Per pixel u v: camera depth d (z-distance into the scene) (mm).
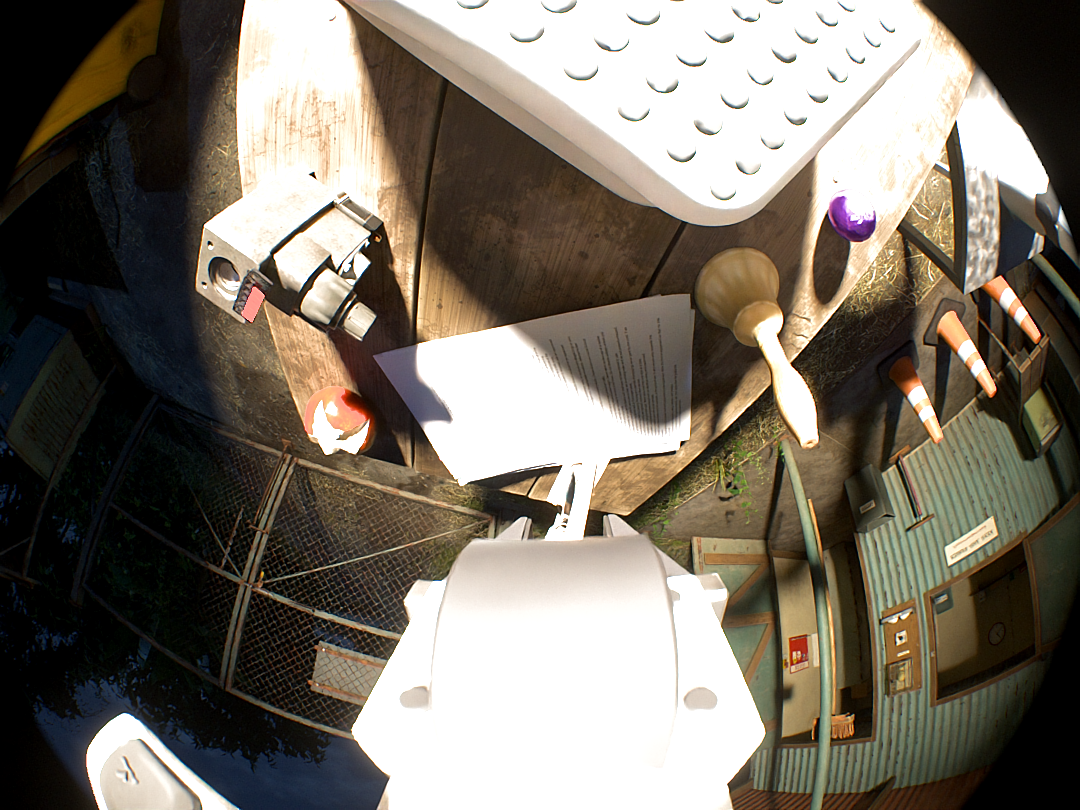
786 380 185
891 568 1515
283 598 1707
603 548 55
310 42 112
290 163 193
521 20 61
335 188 218
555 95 85
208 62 356
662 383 349
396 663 55
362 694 1600
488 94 158
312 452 2292
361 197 227
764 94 66
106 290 1028
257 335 1413
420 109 172
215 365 1606
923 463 1460
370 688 1641
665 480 522
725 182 99
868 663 2122
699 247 240
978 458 963
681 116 83
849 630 2465
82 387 1174
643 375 343
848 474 1895
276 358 1540
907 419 1363
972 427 1041
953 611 1522
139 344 1450
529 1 55
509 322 324
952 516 1109
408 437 493
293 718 1306
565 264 271
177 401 1981
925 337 907
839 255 206
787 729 1980
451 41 70
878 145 115
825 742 709
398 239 259
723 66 63
